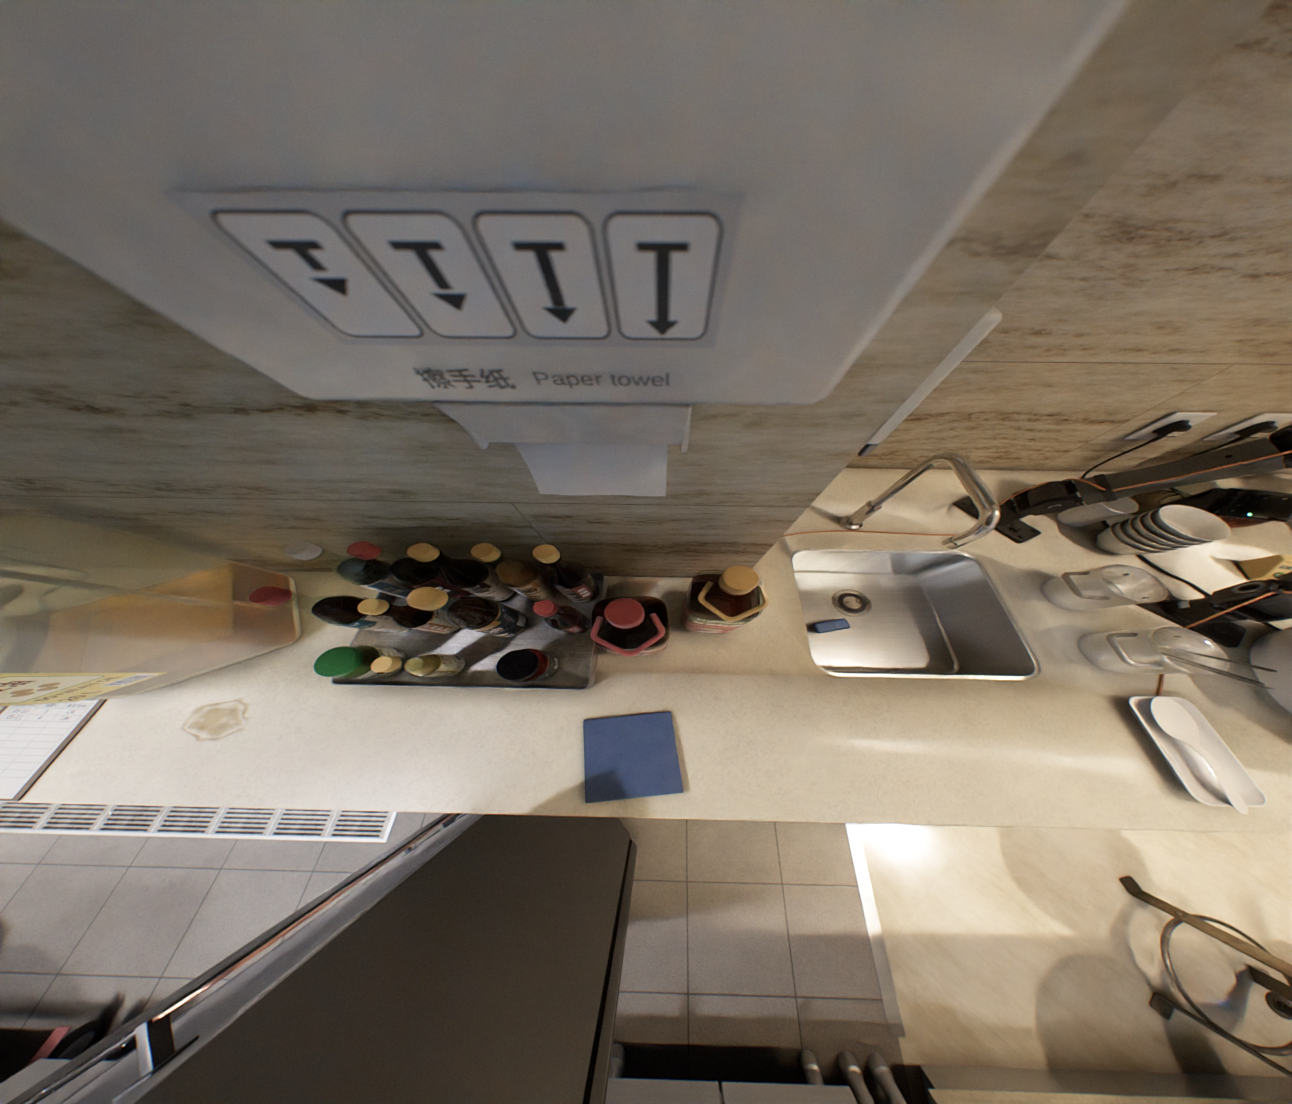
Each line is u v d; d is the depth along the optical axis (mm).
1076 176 134
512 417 190
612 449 252
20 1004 911
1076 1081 827
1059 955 958
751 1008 906
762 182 82
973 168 79
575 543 542
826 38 62
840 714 571
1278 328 526
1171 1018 896
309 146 77
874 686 595
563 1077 415
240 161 80
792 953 961
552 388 160
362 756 538
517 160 79
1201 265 448
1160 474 583
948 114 70
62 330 206
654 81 67
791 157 77
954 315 187
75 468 356
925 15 59
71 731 555
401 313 119
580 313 117
